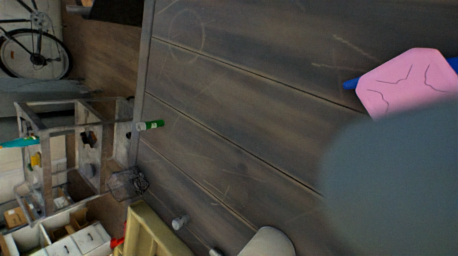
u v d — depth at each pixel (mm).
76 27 2529
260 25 253
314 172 243
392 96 158
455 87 139
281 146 262
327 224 243
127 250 502
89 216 3299
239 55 276
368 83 165
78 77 2555
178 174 391
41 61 2490
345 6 201
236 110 293
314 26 219
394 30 183
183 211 400
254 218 304
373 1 188
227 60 289
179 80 351
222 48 290
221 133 315
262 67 260
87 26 2365
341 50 208
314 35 220
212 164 336
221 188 333
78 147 1808
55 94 2051
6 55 2509
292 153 255
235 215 324
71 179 3537
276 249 252
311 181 246
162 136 402
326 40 214
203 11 300
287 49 239
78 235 2804
